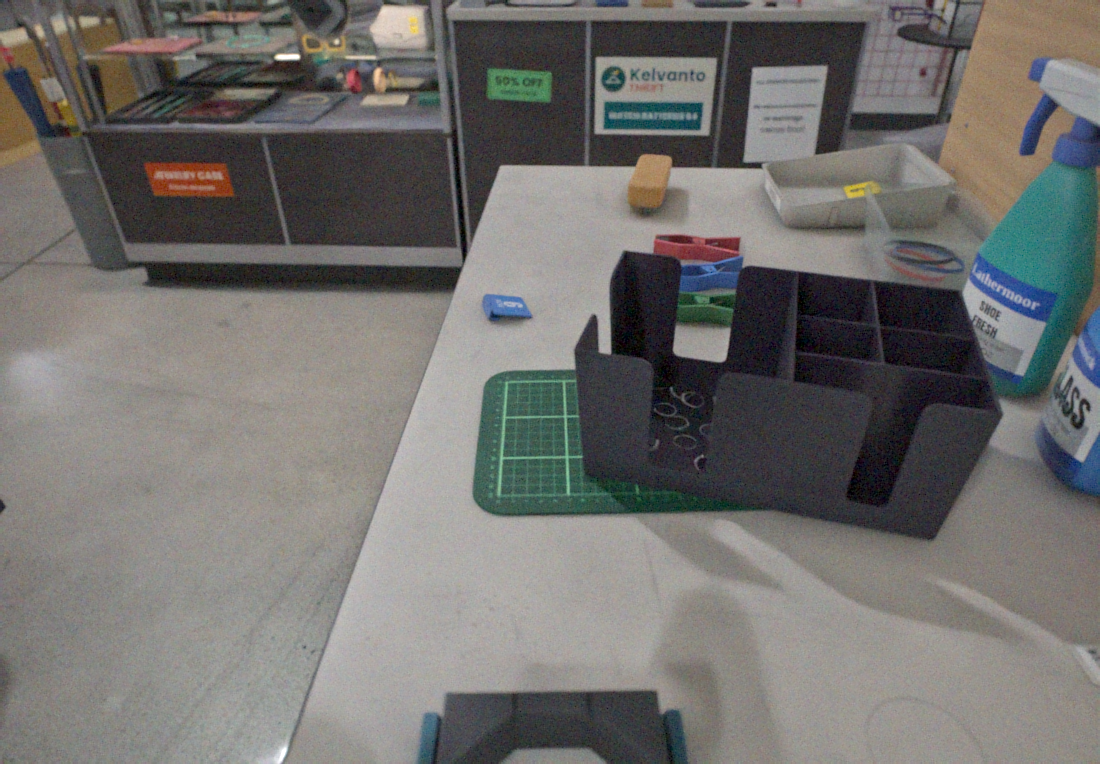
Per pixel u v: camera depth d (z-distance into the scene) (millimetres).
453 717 337
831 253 850
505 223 929
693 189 1021
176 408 2045
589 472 537
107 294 2605
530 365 664
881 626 432
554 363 666
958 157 947
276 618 1466
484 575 467
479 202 2398
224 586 1532
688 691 399
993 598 447
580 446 566
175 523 1682
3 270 2772
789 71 2109
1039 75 545
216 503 1735
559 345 691
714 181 1047
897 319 557
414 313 2470
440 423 596
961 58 2270
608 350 683
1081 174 528
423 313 2470
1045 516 503
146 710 1304
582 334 488
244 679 1354
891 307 554
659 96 2169
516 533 497
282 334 2367
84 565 1581
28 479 1808
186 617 1468
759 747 373
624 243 876
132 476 1815
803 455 471
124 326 2419
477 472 543
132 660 1388
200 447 1905
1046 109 548
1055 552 477
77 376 2180
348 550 1613
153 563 1584
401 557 480
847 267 820
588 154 2283
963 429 425
